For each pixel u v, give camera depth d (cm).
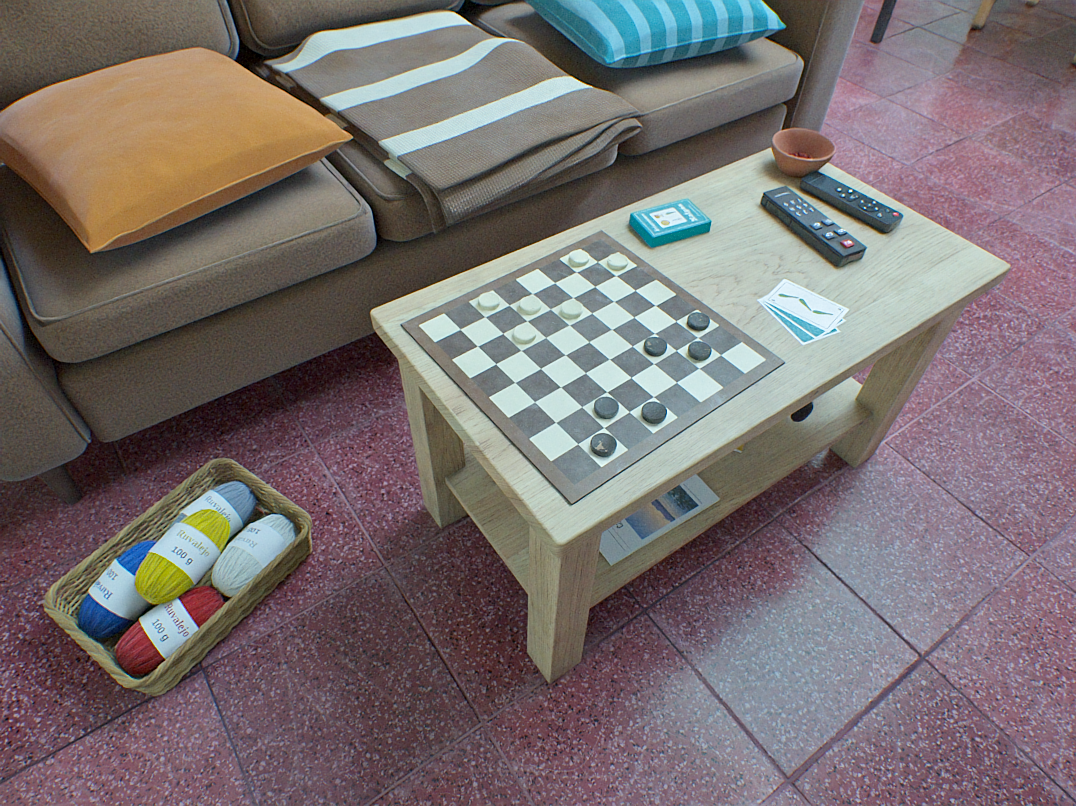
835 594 115.6
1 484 126.7
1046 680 107.0
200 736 99.5
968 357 152.8
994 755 99.8
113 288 99.3
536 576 87.0
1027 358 152.9
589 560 82.4
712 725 101.8
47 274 100.0
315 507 124.8
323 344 128.2
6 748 98.0
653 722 101.9
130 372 109.3
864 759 99.2
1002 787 97.1
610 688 105.0
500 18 162.1
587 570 84.1
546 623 92.3
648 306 93.0
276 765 97.3
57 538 119.7
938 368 150.4
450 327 89.6
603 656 108.1
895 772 98.1
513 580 116.2
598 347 87.7
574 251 99.2
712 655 108.5
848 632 111.4
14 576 115.0
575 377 84.3
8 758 97.2
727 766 98.2
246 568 107.1
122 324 100.4
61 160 97.7
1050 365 151.6
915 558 120.2
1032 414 142.3
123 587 104.4
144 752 98.0
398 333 89.1
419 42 145.2
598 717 102.2
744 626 111.7
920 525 124.6
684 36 137.6
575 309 91.2
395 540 120.7
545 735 100.5
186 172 99.0
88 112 102.2
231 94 107.0
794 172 113.9
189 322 106.7
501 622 111.4
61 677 104.5
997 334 157.8
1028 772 98.5
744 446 117.7
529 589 92.1
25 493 125.5
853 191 109.5
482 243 135.3
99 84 106.5
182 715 101.3
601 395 82.4
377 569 117.3
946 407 143.1
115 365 107.3
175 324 105.3
